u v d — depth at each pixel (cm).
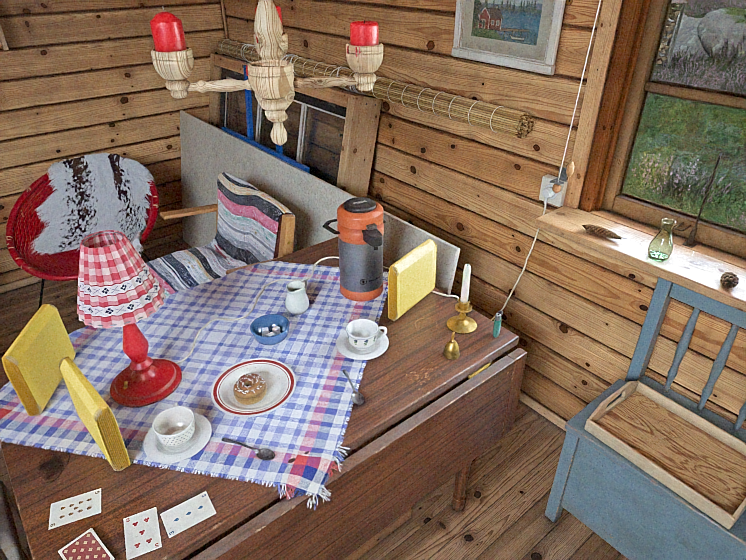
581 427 155.6
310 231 233.6
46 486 105.2
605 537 163.3
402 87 209.6
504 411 151.1
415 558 168.8
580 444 158.2
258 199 208.1
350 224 146.4
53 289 302.7
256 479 106.4
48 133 284.2
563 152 172.3
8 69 261.1
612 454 147.4
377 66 123.3
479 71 187.0
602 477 155.9
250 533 100.3
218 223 237.9
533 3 162.0
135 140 312.2
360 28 118.2
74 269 255.5
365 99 225.8
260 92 101.6
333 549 121.6
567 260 185.3
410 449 125.4
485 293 222.9
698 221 149.0
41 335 122.3
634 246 152.6
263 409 120.4
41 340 122.2
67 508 101.0
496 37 176.0
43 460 110.6
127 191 275.4
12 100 267.1
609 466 152.4
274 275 172.6
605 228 156.7
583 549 171.1
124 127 305.5
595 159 164.7
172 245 347.1
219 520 98.9
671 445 149.0
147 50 296.7
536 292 201.1
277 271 174.7
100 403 100.4
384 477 123.0
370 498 122.8
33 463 110.0
